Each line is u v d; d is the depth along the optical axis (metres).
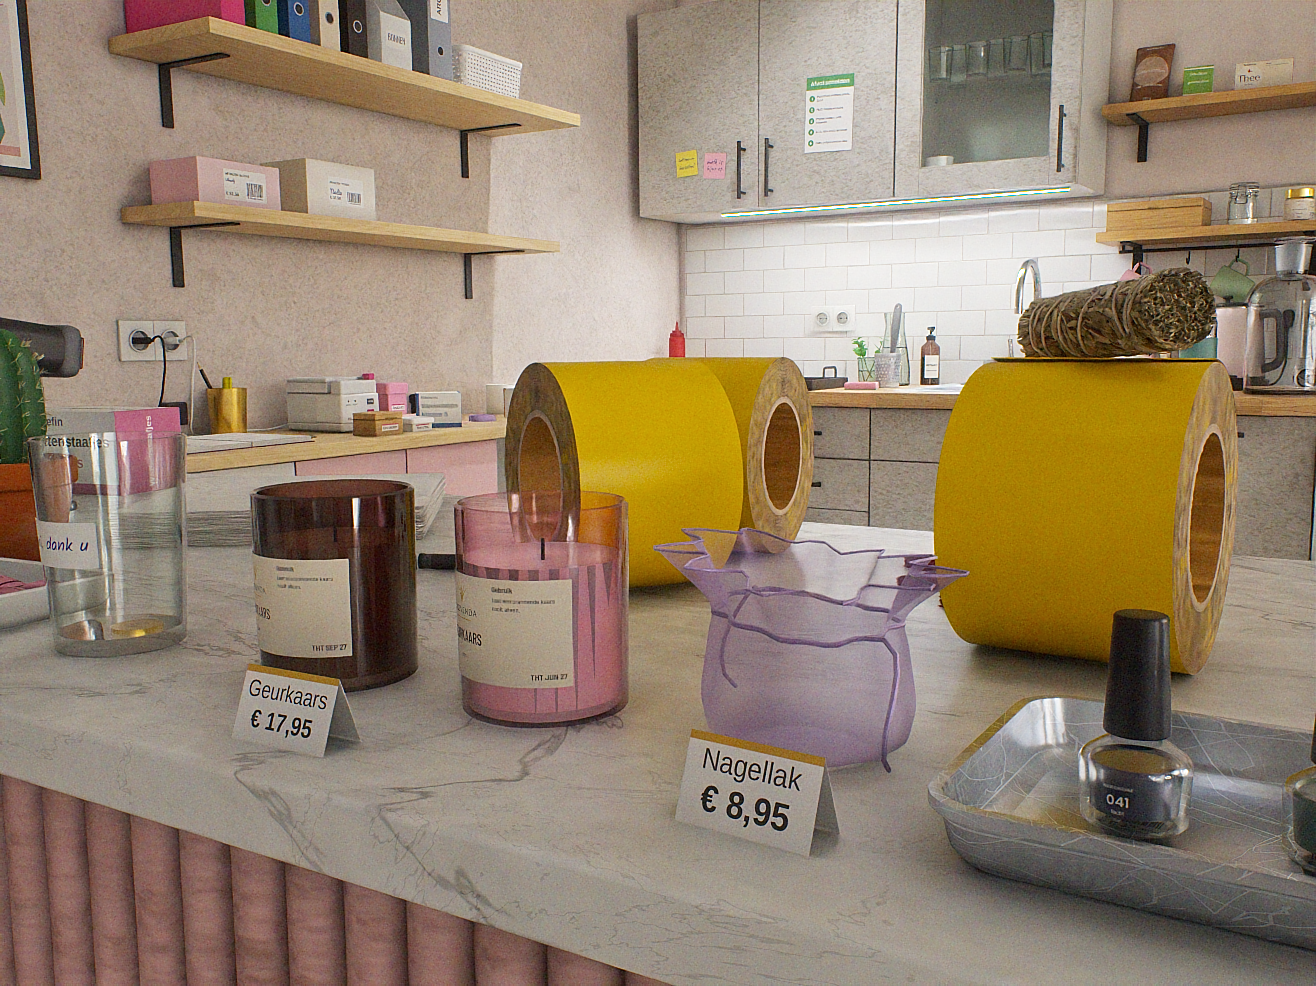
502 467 3.436
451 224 3.211
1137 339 0.516
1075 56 3.133
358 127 2.914
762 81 3.602
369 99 2.806
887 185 3.436
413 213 3.088
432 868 0.382
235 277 2.639
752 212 3.732
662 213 3.836
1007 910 0.320
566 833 0.371
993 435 0.531
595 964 0.383
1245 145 3.246
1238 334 3.077
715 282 4.127
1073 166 3.166
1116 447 0.500
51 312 2.294
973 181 3.307
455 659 0.577
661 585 0.747
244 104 2.633
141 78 2.423
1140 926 0.311
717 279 4.122
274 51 2.347
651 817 0.383
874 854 0.355
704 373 0.716
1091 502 0.500
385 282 3.019
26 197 2.241
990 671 0.548
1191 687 0.521
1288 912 0.294
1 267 2.210
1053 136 3.184
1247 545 2.825
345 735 0.462
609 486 0.659
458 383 3.272
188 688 0.533
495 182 3.351
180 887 0.505
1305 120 3.168
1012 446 0.524
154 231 2.466
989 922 0.313
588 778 0.418
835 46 3.470
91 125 2.340
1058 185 3.215
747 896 0.328
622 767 0.428
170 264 2.502
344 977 0.457
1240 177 3.261
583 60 3.663
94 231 2.357
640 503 0.668
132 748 0.460
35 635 0.635
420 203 3.107
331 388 2.609
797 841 0.356
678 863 0.349
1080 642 0.532
